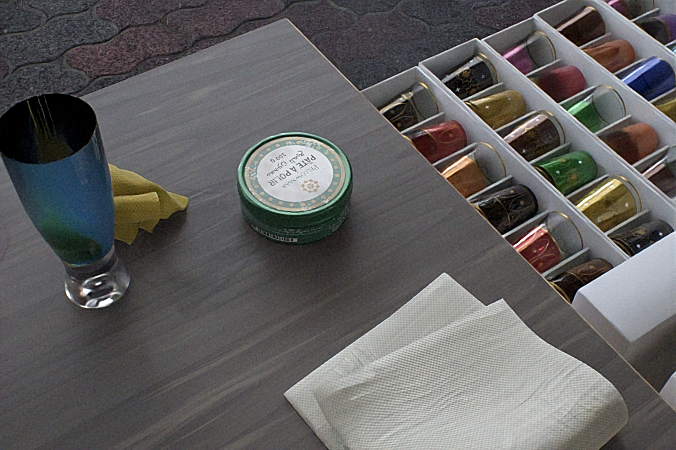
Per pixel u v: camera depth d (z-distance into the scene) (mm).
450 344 534
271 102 678
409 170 636
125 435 496
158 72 696
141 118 662
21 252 577
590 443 476
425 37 1775
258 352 534
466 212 612
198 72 698
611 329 640
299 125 663
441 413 501
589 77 970
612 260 799
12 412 503
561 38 982
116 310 550
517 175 868
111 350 532
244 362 529
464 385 517
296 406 510
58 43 1722
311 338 542
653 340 665
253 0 1831
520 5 1851
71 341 535
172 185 620
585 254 824
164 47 1725
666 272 670
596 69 955
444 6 1840
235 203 611
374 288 568
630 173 853
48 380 517
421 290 568
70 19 1772
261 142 605
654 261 677
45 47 1713
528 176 853
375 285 569
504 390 512
